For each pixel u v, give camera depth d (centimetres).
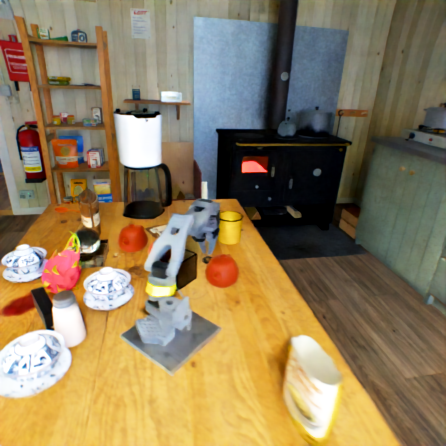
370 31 297.4
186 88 284.9
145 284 84.2
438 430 129.9
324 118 262.2
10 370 52.2
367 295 208.2
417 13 270.1
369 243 252.4
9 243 248.4
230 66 281.9
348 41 297.0
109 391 55.6
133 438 48.6
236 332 69.9
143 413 52.3
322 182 270.0
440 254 189.4
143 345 64.1
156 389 56.5
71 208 128.4
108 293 71.6
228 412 53.2
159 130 112.2
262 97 298.0
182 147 301.5
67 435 48.8
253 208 294.6
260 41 278.7
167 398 55.0
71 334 62.7
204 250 94.7
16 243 248.9
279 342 67.8
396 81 295.5
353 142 339.3
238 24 269.9
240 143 241.4
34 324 69.3
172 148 300.0
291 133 256.4
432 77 256.3
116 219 120.7
